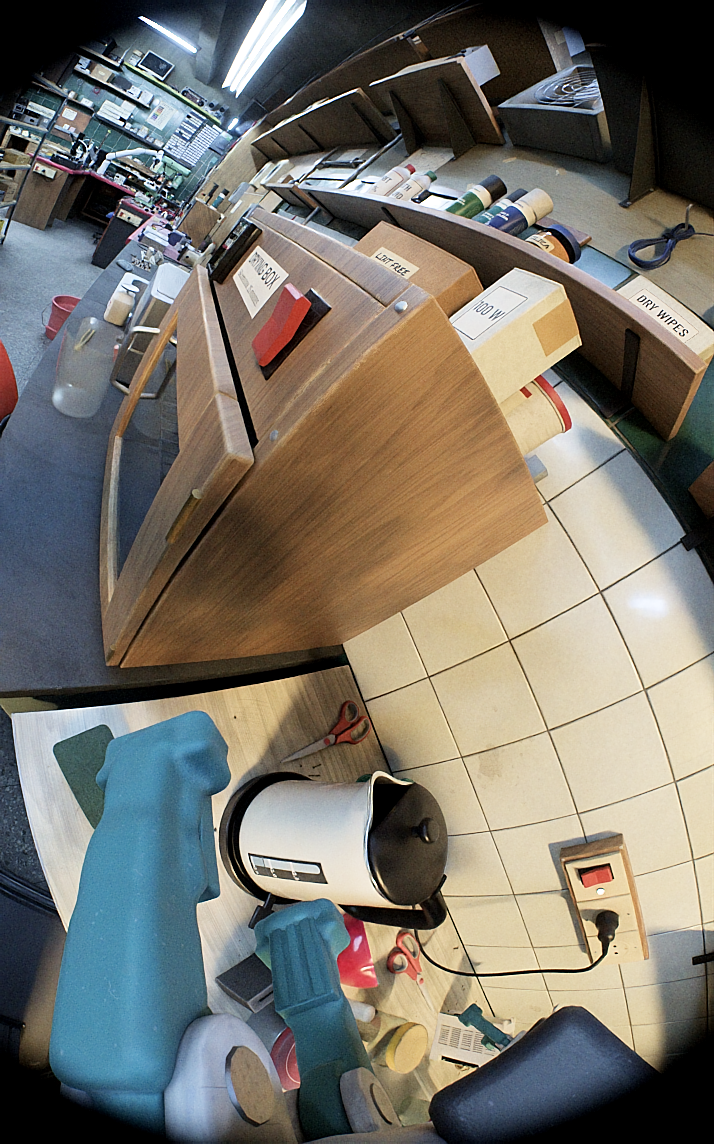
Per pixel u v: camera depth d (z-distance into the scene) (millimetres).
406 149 564
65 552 330
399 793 301
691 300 231
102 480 417
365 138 707
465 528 318
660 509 308
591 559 371
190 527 170
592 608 367
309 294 137
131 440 476
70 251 1777
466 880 417
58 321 1224
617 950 198
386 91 363
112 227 1732
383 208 459
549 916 309
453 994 294
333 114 609
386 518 241
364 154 748
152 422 467
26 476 317
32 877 428
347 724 526
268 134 1102
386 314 105
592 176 270
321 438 146
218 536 185
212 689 548
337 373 120
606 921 219
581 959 244
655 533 313
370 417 144
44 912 311
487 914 376
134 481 446
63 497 355
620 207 259
